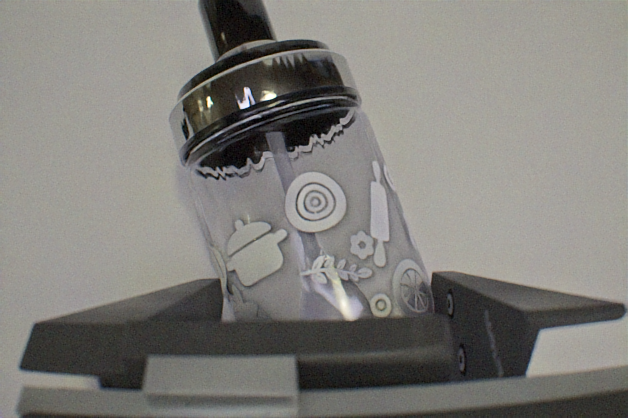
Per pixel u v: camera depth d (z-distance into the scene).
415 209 0.344
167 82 0.366
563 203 0.349
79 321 0.106
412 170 0.352
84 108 0.356
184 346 0.096
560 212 0.347
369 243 0.191
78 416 0.089
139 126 0.354
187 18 0.384
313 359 0.096
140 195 0.338
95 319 0.109
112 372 0.096
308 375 0.098
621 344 0.318
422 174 0.352
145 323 0.099
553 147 0.363
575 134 0.367
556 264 0.335
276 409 0.092
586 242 0.341
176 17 0.384
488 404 0.094
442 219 0.342
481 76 0.379
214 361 0.094
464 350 0.155
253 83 0.197
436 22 0.392
